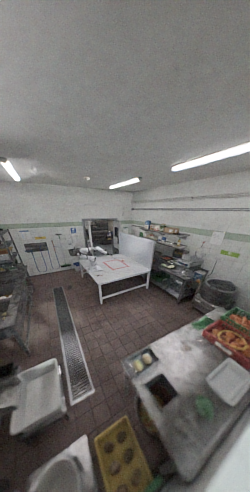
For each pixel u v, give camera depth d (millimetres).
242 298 2426
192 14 404
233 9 393
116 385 1568
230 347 1234
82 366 1794
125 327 2339
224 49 491
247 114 821
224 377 1055
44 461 1091
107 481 1008
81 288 3475
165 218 3494
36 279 3893
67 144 1228
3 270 2769
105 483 935
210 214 2543
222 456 590
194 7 390
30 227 3505
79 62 540
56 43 479
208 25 428
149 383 1036
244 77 594
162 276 3657
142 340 2110
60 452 1132
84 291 3350
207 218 2607
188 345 1304
